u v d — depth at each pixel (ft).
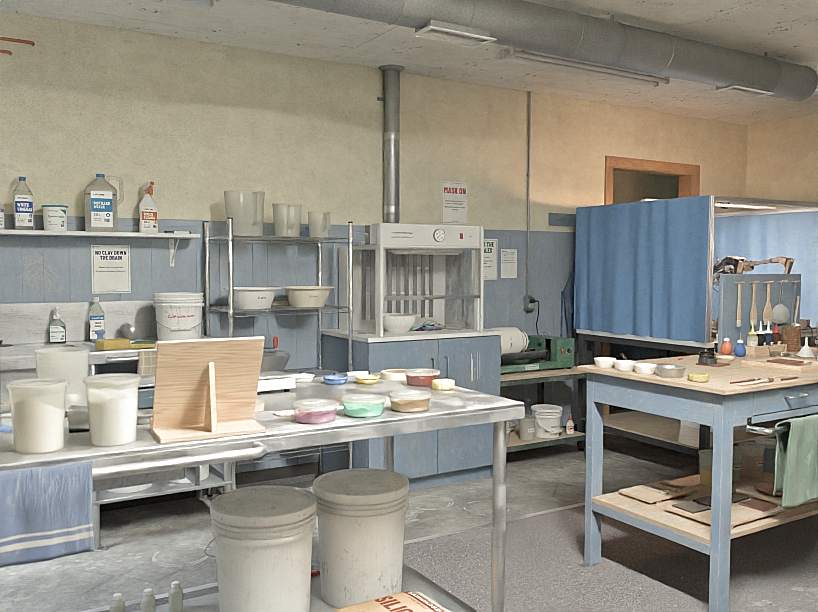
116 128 12.858
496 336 14.840
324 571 7.866
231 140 13.890
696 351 14.479
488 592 9.853
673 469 15.786
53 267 12.464
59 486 4.860
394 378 8.458
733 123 21.230
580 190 18.386
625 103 18.661
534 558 10.996
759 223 18.000
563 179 18.087
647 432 15.800
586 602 9.568
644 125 19.410
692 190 20.429
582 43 11.422
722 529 8.934
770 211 17.578
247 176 14.080
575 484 14.693
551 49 11.325
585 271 16.961
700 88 17.027
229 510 7.132
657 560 10.932
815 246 16.769
